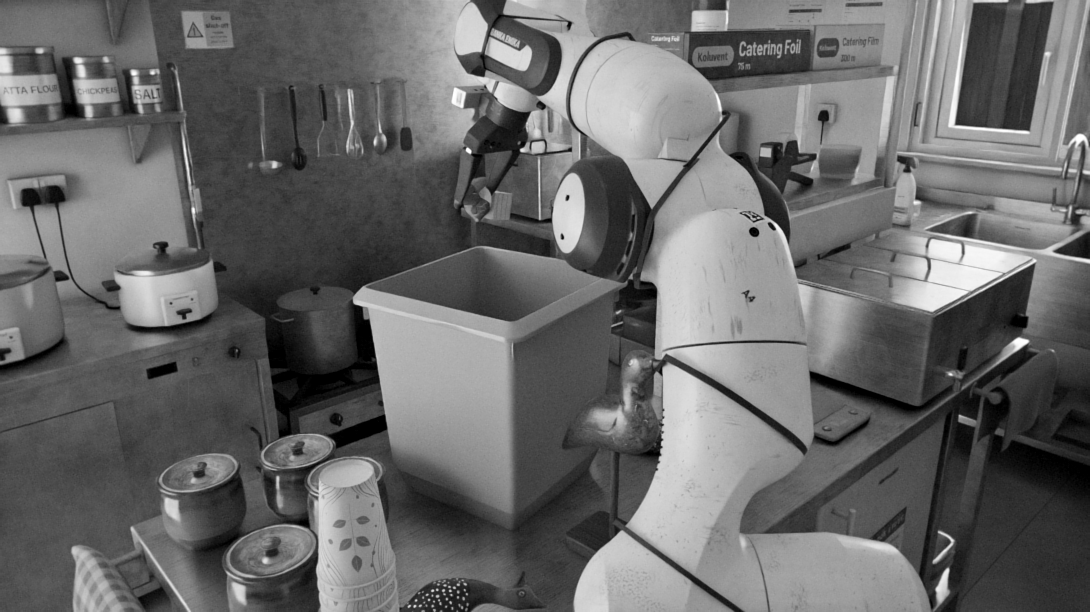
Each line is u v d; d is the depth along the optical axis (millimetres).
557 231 680
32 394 2007
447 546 1223
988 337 1816
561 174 3229
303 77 2912
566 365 1245
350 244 3205
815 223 1908
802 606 537
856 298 1672
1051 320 2807
